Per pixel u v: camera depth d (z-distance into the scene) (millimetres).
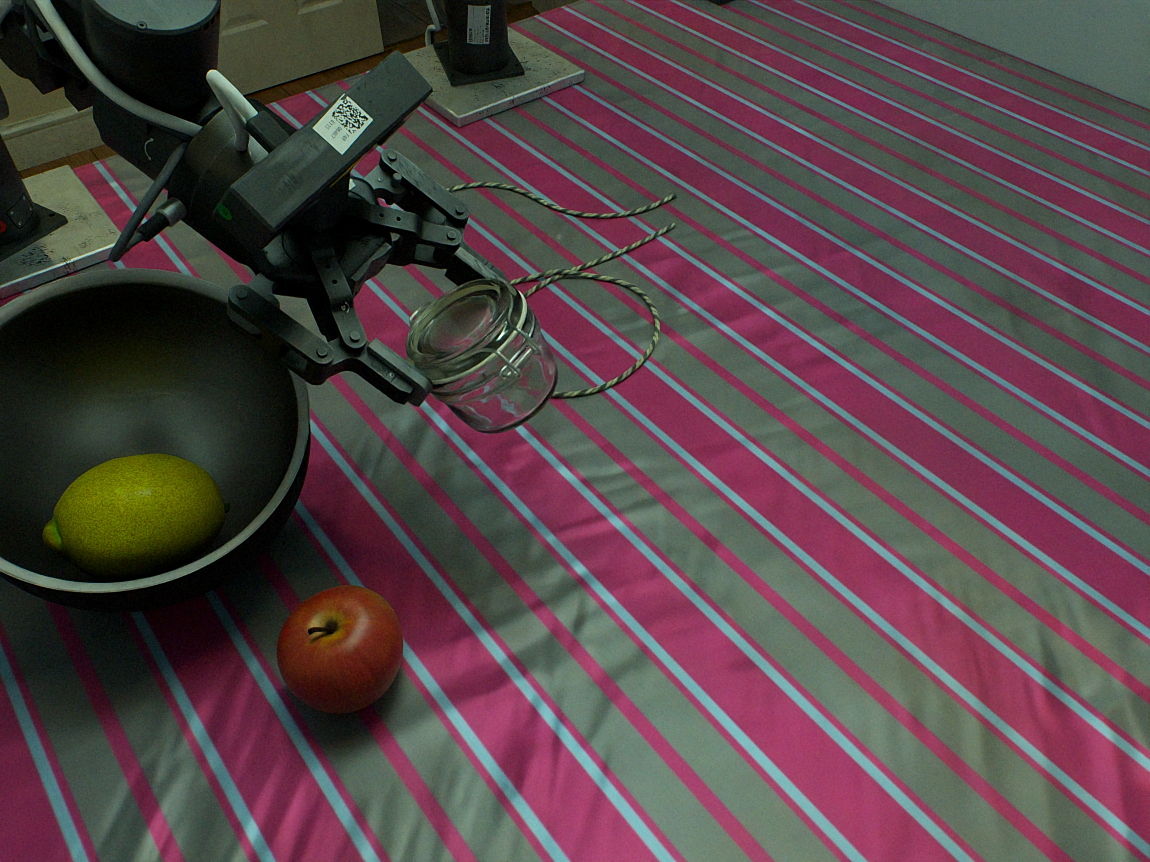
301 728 535
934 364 731
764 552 612
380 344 494
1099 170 914
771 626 574
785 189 903
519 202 897
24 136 2603
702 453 672
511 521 633
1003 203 879
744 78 1059
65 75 509
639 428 690
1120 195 884
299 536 628
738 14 1175
